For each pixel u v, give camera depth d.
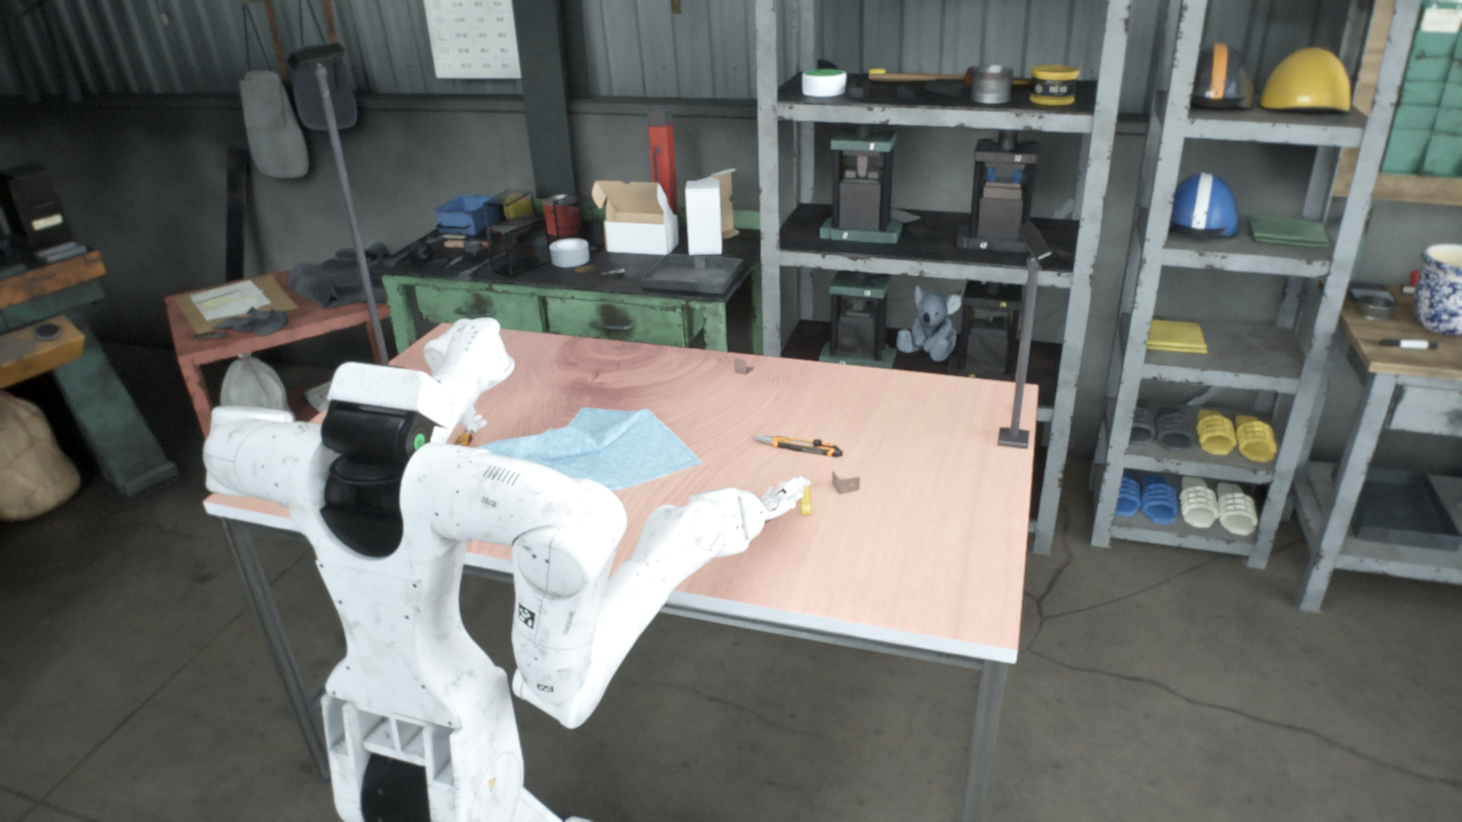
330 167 3.630
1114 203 2.867
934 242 2.648
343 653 2.582
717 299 2.603
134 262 4.182
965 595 1.501
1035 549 2.859
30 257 3.016
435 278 2.843
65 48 3.721
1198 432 2.775
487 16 3.246
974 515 1.687
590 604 1.037
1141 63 2.786
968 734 2.271
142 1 3.643
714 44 3.112
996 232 2.566
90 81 3.949
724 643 2.577
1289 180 2.689
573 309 2.789
